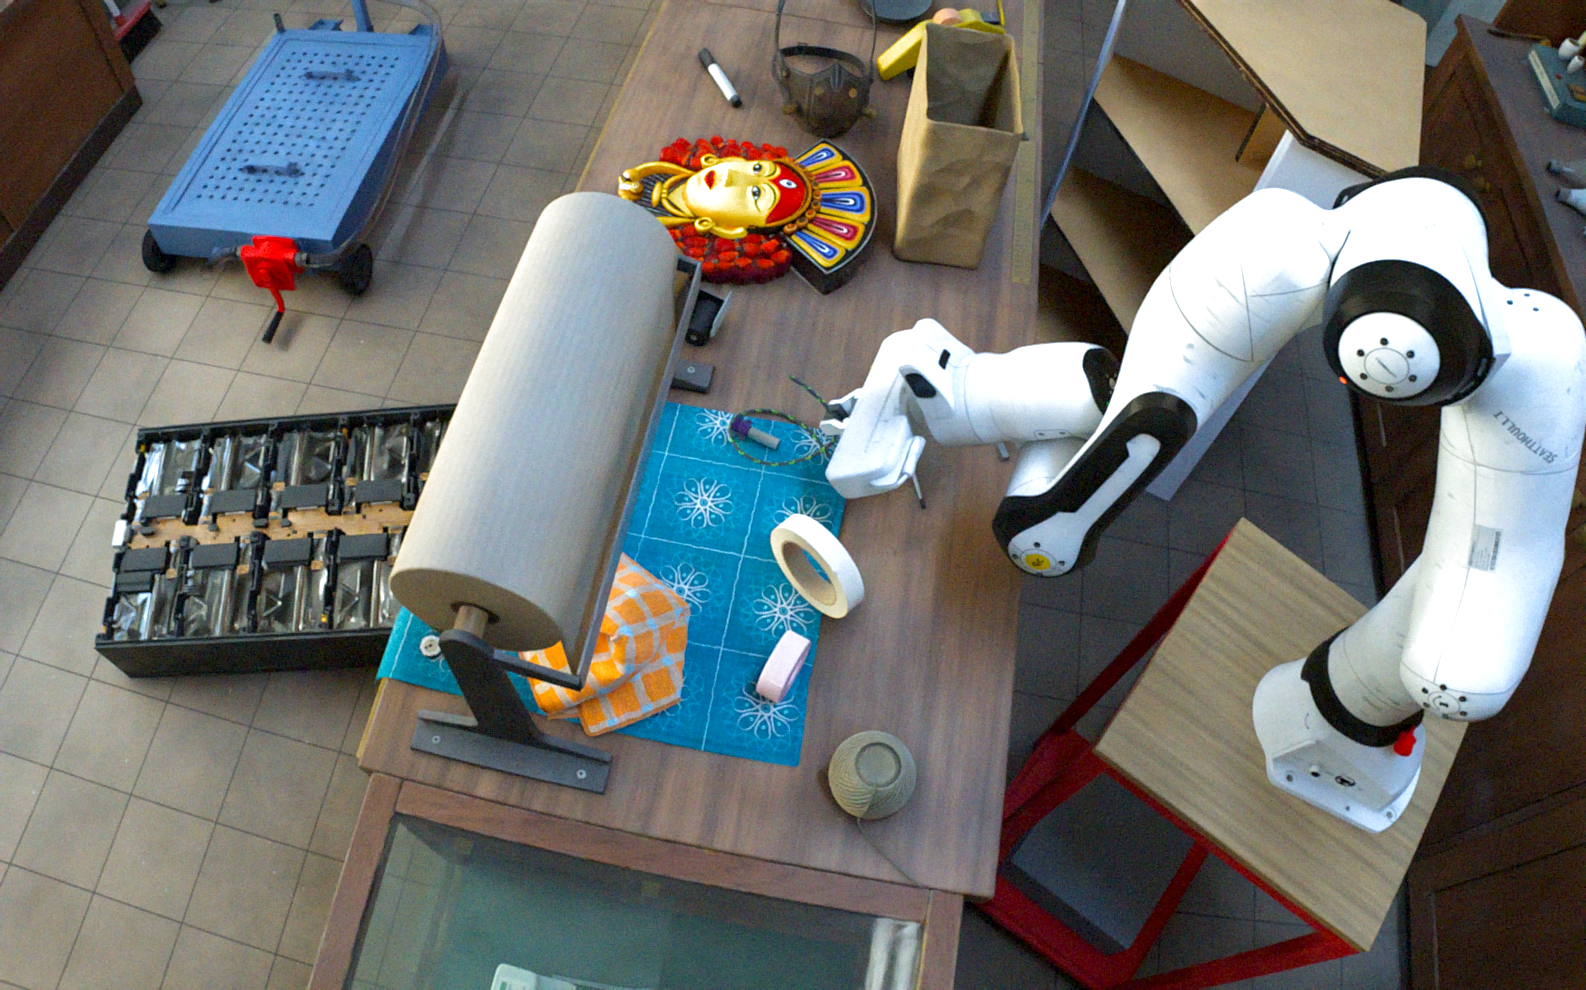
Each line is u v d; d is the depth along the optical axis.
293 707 1.886
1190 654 1.131
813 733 1.028
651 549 1.113
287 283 2.263
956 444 0.995
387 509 1.974
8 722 1.786
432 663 1.023
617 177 1.399
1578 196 1.702
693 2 1.633
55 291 2.344
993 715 1.054
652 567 1.103
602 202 0.932
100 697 1.840
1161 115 1.978
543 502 0.784
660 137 1.449
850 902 0.945
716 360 1.252
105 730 1.808
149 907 1.653
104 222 2.476
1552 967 1.386
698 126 1.468
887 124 1.508
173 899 1.667
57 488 2.063
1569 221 1.711
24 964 1.567
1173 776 1.055
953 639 1.094
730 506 1.149
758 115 1.492
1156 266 2.217
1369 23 1.665
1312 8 1.660
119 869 1.679
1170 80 2.047
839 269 1.301
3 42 2.152
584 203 0.931
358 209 2.376
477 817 0.951
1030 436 0.943
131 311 2.331
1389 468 2.232
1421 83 1.583
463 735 0.985
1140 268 2.207
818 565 1.122
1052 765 1.824
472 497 0.765
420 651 1.028
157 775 1.779
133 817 1.732
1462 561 0.738
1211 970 1.279
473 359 2.342
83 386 2.206
